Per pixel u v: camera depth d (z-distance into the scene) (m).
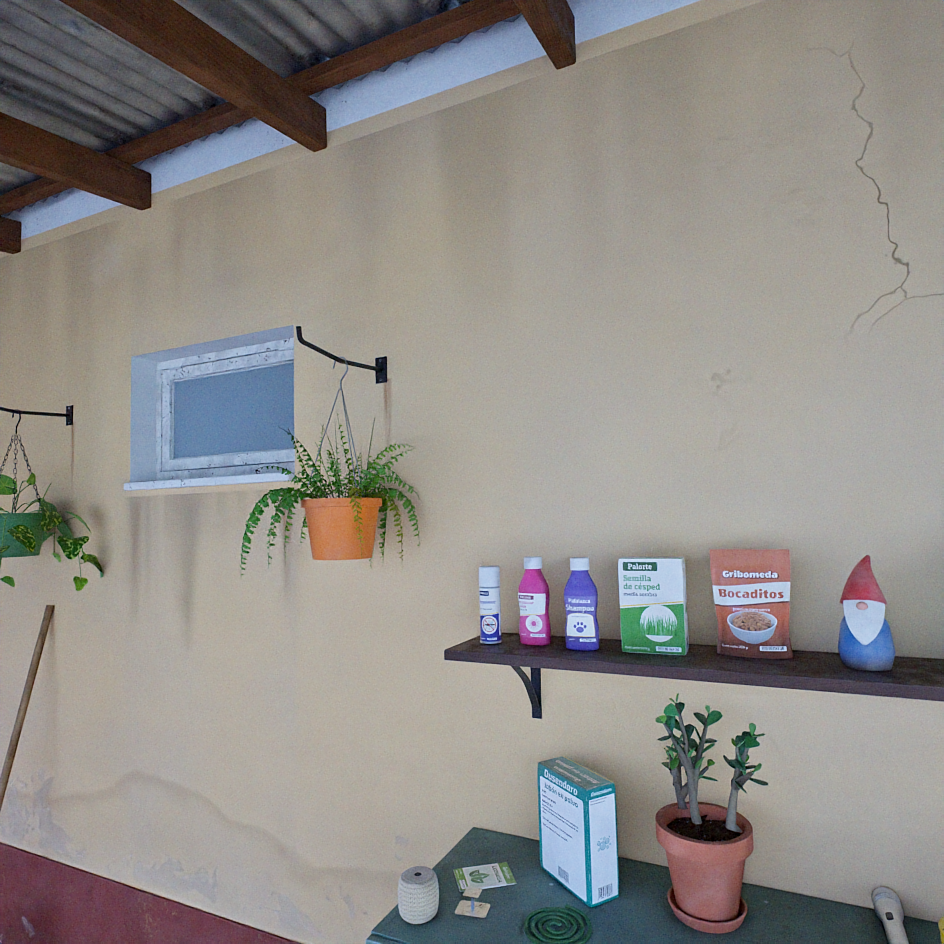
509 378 1.546
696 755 1.205
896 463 1.196
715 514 1.329
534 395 1.516
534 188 1.541
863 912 1.165
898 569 1.186
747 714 1.285
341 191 1.796
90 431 2.225
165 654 2.012
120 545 2.129
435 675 1.595
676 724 1.204
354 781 1.684
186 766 1.950
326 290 1.802
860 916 1.154
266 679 1.830
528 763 1.479
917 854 1.153
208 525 1.958
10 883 2.281
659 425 1.387
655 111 1.423
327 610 1.748
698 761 1.180
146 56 1.627
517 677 1.501
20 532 1.951
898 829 1.167
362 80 1.783
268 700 1.823
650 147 1.424
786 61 1.311
